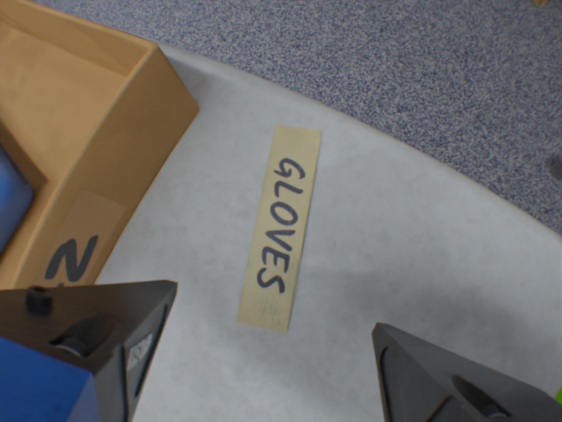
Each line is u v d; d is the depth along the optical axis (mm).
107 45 159
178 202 187
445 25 998
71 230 145
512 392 66
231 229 181
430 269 166
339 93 985
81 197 141
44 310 60
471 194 171
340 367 162
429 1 1023
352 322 166
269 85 196
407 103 958
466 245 166
